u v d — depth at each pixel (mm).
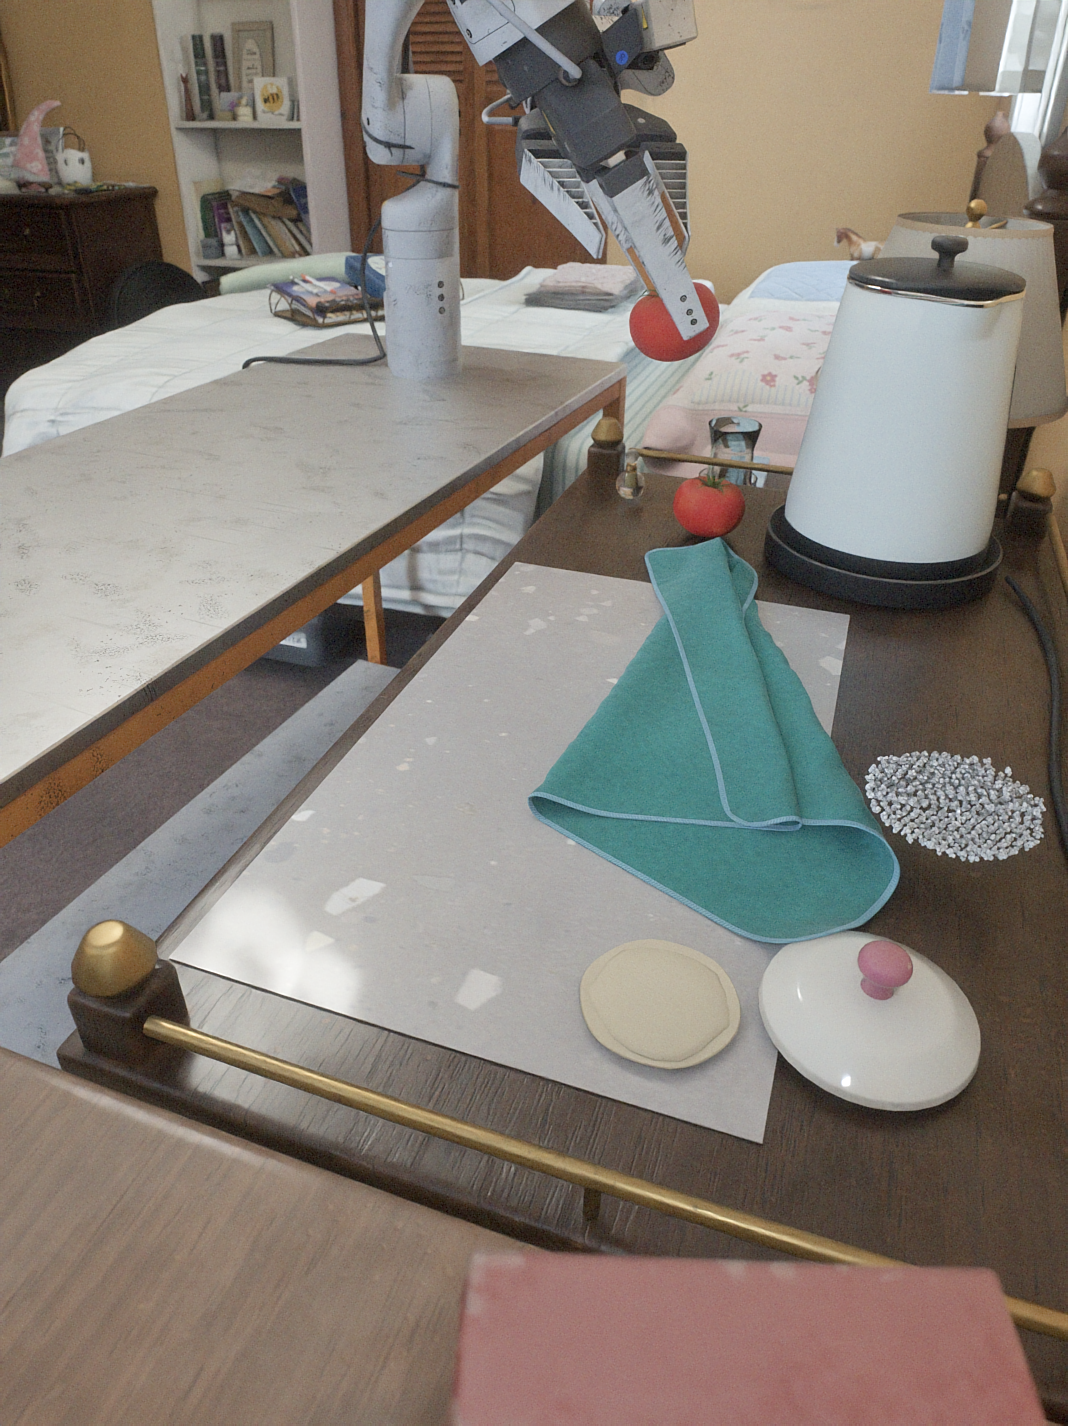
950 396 639
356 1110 357
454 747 552
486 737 560
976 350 627
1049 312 844
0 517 823
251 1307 242
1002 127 2250
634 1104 359
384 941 427
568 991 404
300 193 3706
